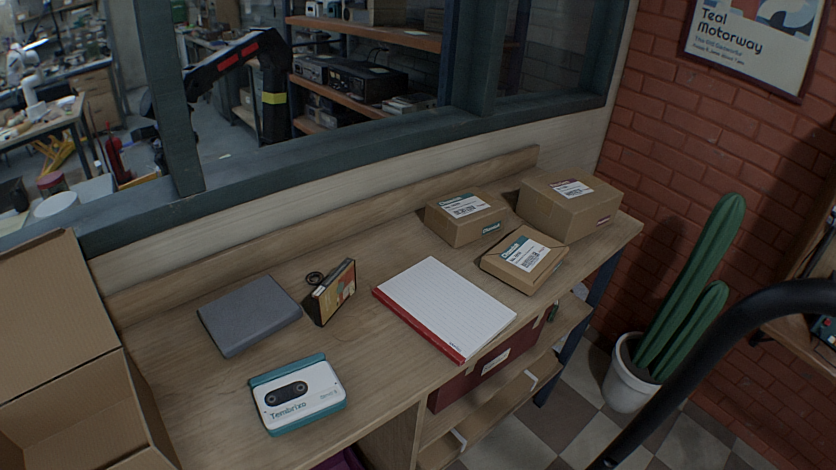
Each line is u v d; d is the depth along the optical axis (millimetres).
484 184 1047
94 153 2681
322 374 520
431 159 892
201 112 4263
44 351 384
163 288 606
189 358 557
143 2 384
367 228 853
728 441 1291
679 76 1116
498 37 805
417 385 551
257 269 720
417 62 2159
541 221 870
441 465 989
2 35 3510
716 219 954
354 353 591
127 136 3700
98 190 825
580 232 847
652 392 1267
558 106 1102
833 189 677
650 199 1387
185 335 592
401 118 877
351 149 728
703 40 992
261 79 2729
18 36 3720
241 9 4127
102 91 3474
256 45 841
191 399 500
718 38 949
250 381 501
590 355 1699
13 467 328
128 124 4025
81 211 529
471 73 885
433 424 809
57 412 403
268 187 657
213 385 524
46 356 385
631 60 1234
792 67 790
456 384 799
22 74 3743
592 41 1198
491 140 996
